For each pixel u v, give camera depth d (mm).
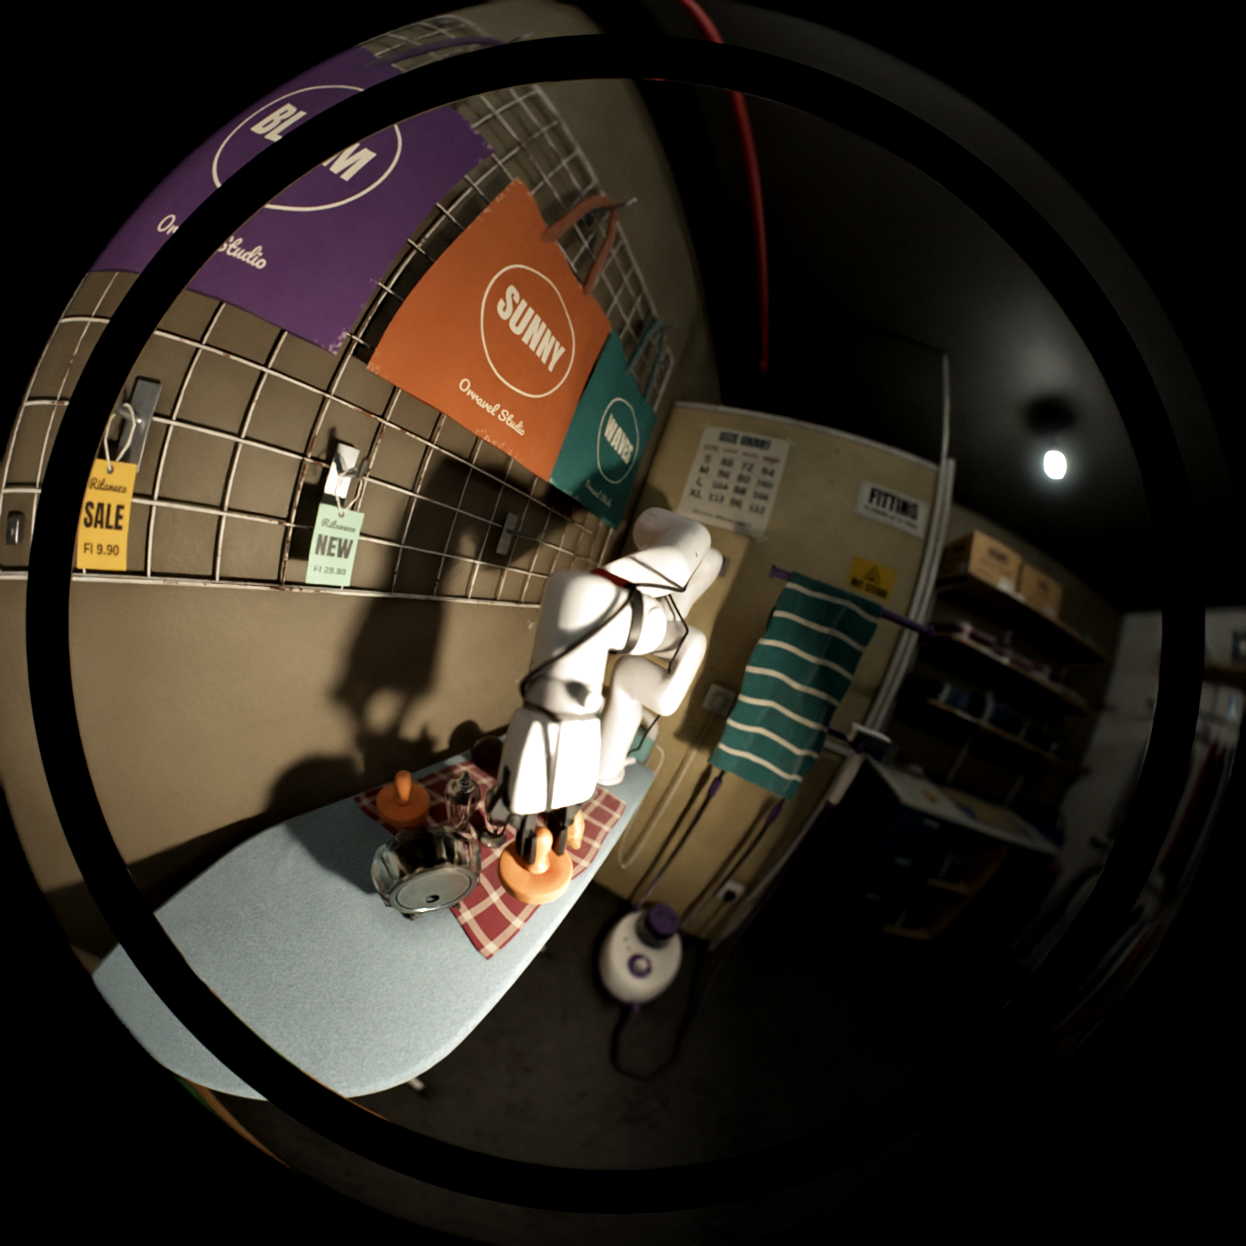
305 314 115
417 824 367
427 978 173
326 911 181
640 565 433
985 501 973
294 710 286
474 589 533
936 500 600
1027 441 507
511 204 177
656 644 340
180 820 123
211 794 172
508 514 507
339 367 201
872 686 709
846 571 742
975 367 458
